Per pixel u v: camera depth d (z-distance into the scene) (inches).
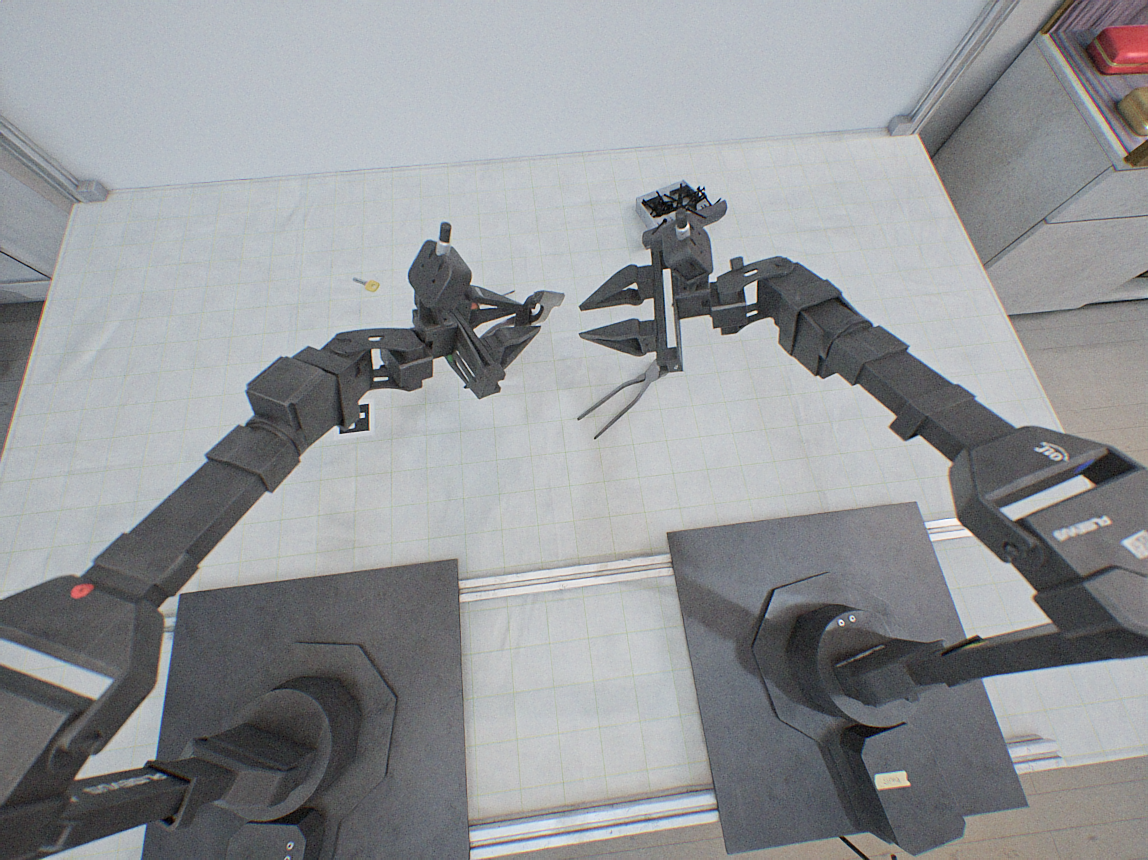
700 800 22.60
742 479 29.07
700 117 36.21
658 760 24.13
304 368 14.45
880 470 29.37
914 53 33.59
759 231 35.40
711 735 23.29
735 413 30.51
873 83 35.35
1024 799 22.59
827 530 26.68
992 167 53.50
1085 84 44.71
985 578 27.30
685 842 48.80
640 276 20.23
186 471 28.80
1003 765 23.03
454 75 31.16
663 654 25.77
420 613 24.97
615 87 33.22
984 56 49.72
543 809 23.29
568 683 25.24
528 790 23.64
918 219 35.96
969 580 27.26
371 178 36.63
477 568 27.13
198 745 17.05
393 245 34.56
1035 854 48.86
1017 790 22.70
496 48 29.95
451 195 36.18
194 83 29.74
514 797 23.54
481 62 30.62
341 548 27.41
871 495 28.83
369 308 32.77
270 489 13.76
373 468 29.01
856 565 26.06
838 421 30.41
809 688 22.59
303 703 20.71
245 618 24.79
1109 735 24.77
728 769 22.83
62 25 26.24
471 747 24.22
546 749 24.23
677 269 16.57
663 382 31.18
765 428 30.19
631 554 27.50
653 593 26.80
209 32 27.34
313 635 24.56
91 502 28.11
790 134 38.65
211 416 30.00
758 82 34.17
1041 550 10.39
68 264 33.65
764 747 23.15
